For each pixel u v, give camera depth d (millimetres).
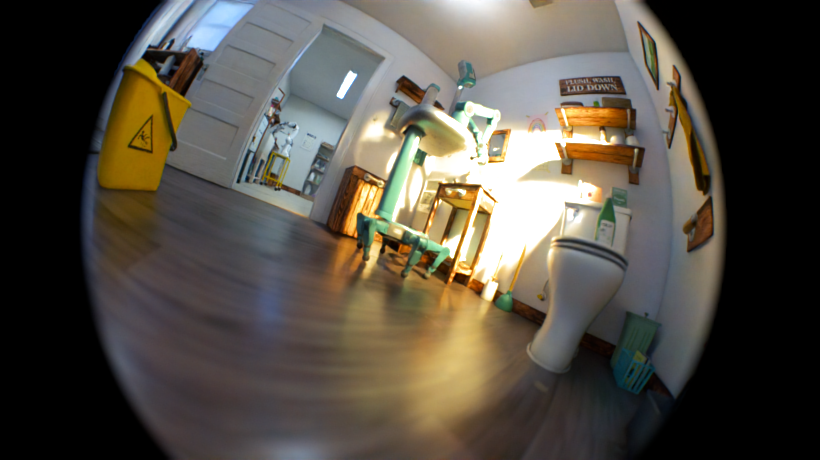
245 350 181
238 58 828
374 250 1544
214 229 458
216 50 607
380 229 1057
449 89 2306
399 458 119
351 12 1324
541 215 1127
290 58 1168
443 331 549
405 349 390
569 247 450
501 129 1602
